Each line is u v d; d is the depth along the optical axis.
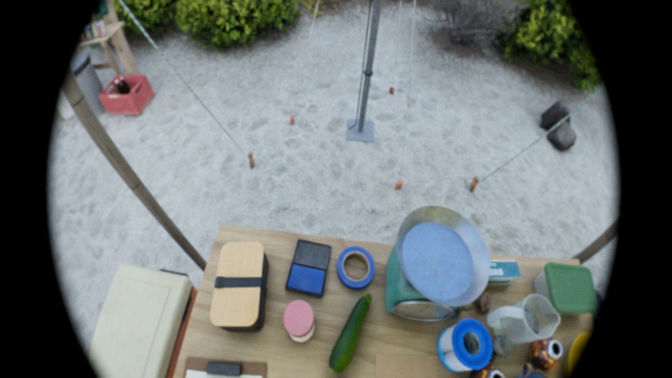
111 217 1.677
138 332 0.758
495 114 2.461
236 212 1.749
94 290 1.391
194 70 2.682
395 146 2.148
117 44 2.032
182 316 0.845
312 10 3.558
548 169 2.092
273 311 0.689
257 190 1.854
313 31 3.222
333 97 2.476
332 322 0.680
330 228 1.710
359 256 0.779
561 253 1.653
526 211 1.841
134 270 0.870
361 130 2.204
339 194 1.862
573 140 2.173
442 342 0.634
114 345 0.724
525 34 2.725
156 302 0.816
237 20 2.739
